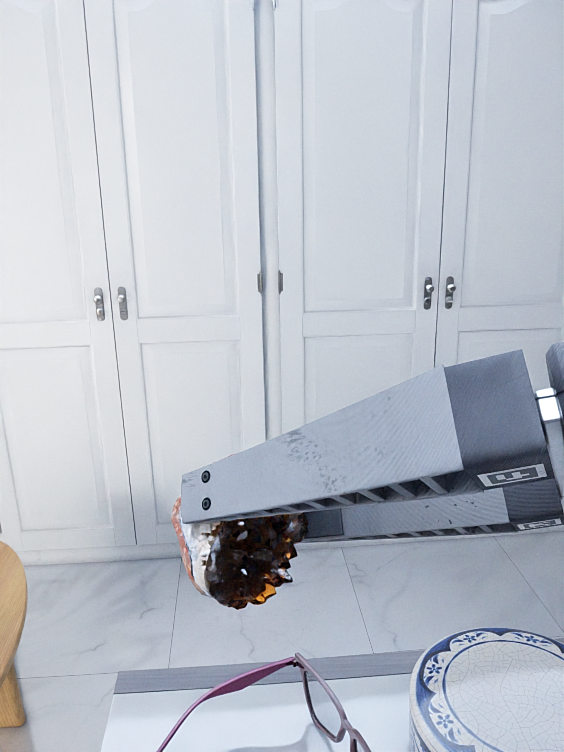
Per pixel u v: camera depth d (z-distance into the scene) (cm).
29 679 173.8
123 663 179.8
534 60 188.1
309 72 184.1
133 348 204.2
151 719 45.3
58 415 209.0
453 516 26.9
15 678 154.8
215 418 214.3
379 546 235.9
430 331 211.5
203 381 209.9
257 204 193.9
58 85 179.3
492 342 214.8
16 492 216.8
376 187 195.7
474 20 183.1
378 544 237.0
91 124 182.7
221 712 45.9
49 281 195.5
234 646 186.1
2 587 147.1
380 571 220.8
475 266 206.1
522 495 26.0
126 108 182.8
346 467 19.2
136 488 219.5
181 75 181.0
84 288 197.3
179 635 191.0
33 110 180.2
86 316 200.5
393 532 27.8
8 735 155.5
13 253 191.9
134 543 226.1
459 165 195.7
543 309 212.7
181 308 202.1
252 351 208.1
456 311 210.2
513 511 25.9
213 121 185.6
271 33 181.5
